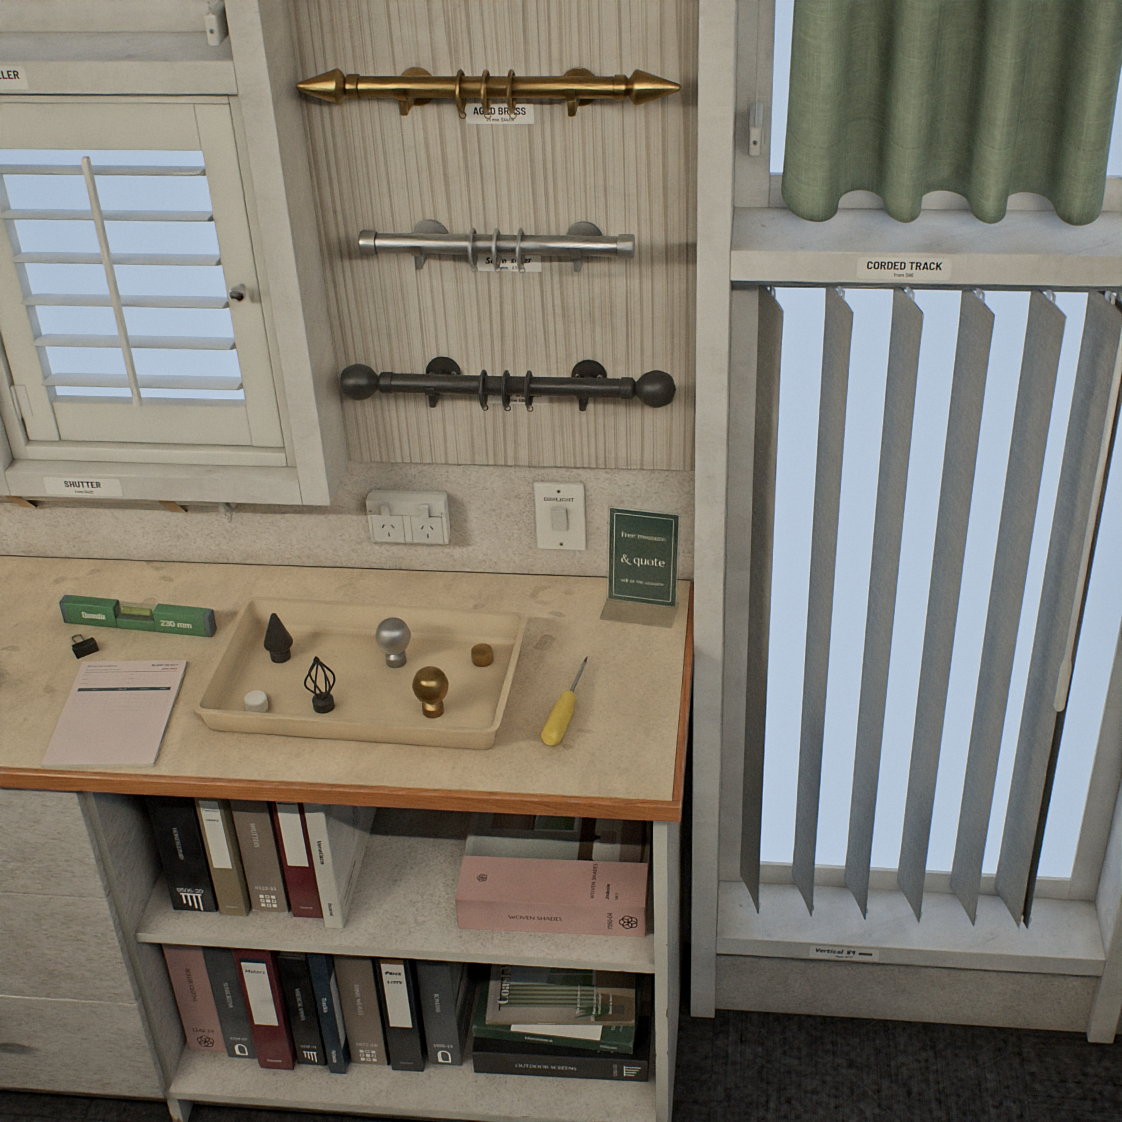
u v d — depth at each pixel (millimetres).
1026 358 2137
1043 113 1937
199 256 2151
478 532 2450
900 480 2202
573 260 2067
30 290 2220
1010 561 2288
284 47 2002
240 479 2284
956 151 1973
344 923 2406
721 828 2711
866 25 1903
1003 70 1827
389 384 2187
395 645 2278
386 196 2139
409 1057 2572
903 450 2175
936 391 2211
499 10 1984
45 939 2395
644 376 2151
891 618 2318
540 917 2366
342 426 2342
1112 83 1828
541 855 2424
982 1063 2706
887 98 1926
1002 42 1813
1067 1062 2702
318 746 2194
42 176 2171
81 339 2233
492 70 2027
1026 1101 2645
